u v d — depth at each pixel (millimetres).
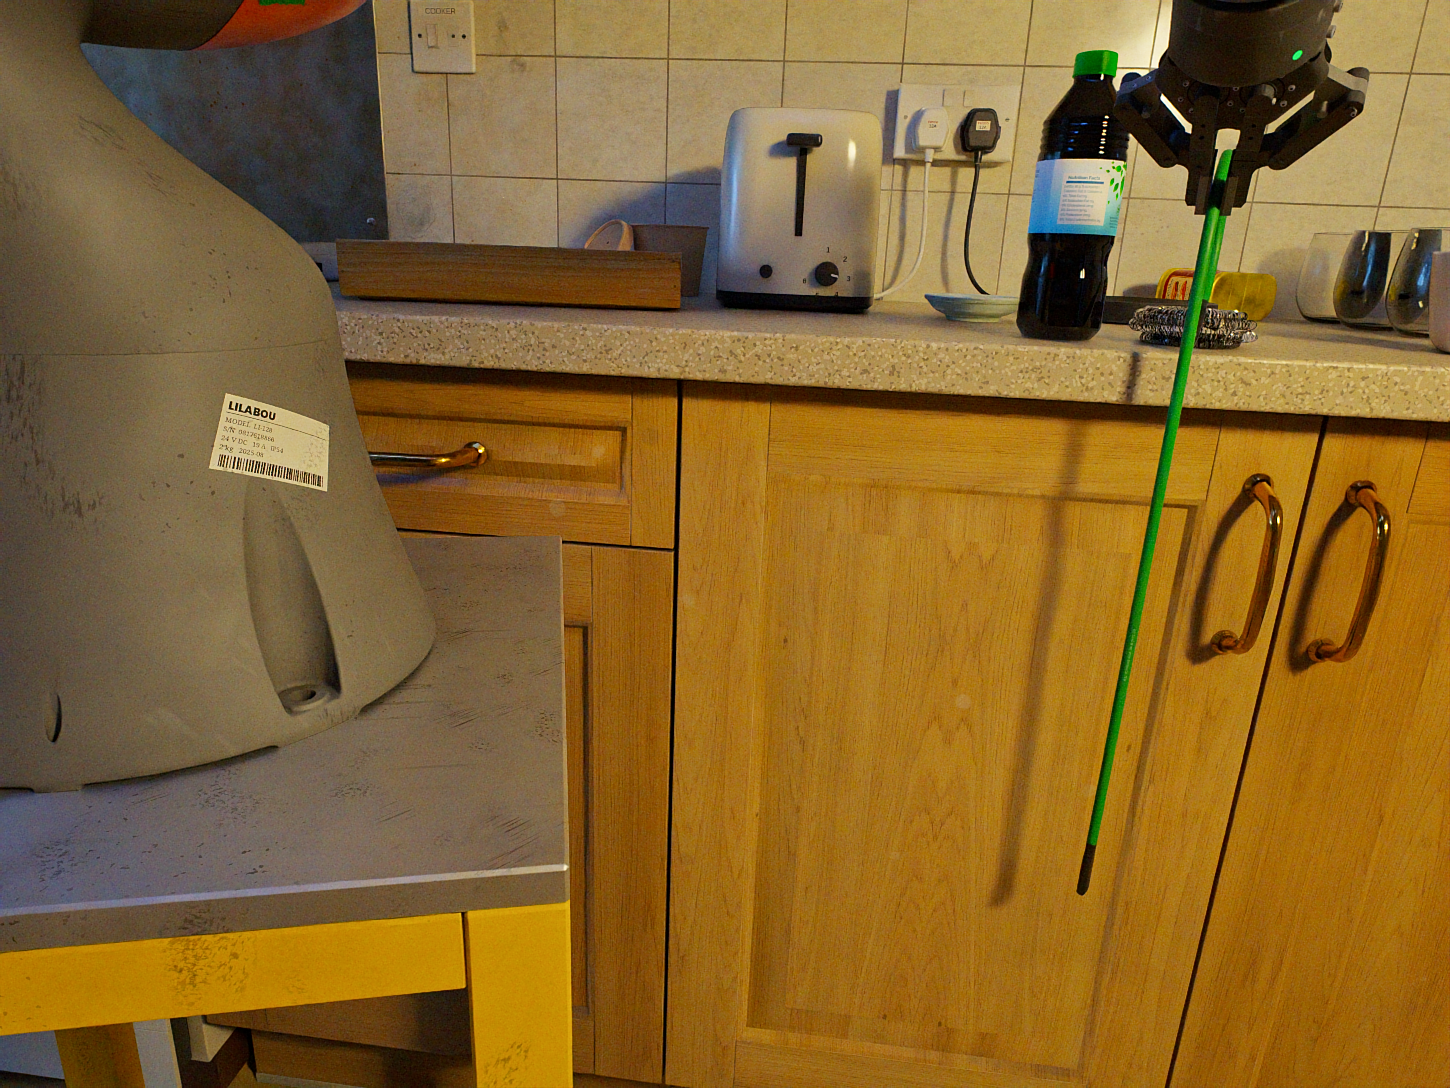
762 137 871
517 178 1239
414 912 305
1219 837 772
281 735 373
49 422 331
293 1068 1069
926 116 1105
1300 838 764
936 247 1202
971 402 692
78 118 325
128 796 338
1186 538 707
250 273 368
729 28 1155
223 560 362
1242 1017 821
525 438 747
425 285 818
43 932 283
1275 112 504
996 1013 853
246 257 368
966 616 743
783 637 773
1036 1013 848
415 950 311
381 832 324
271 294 375
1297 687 726
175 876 297
